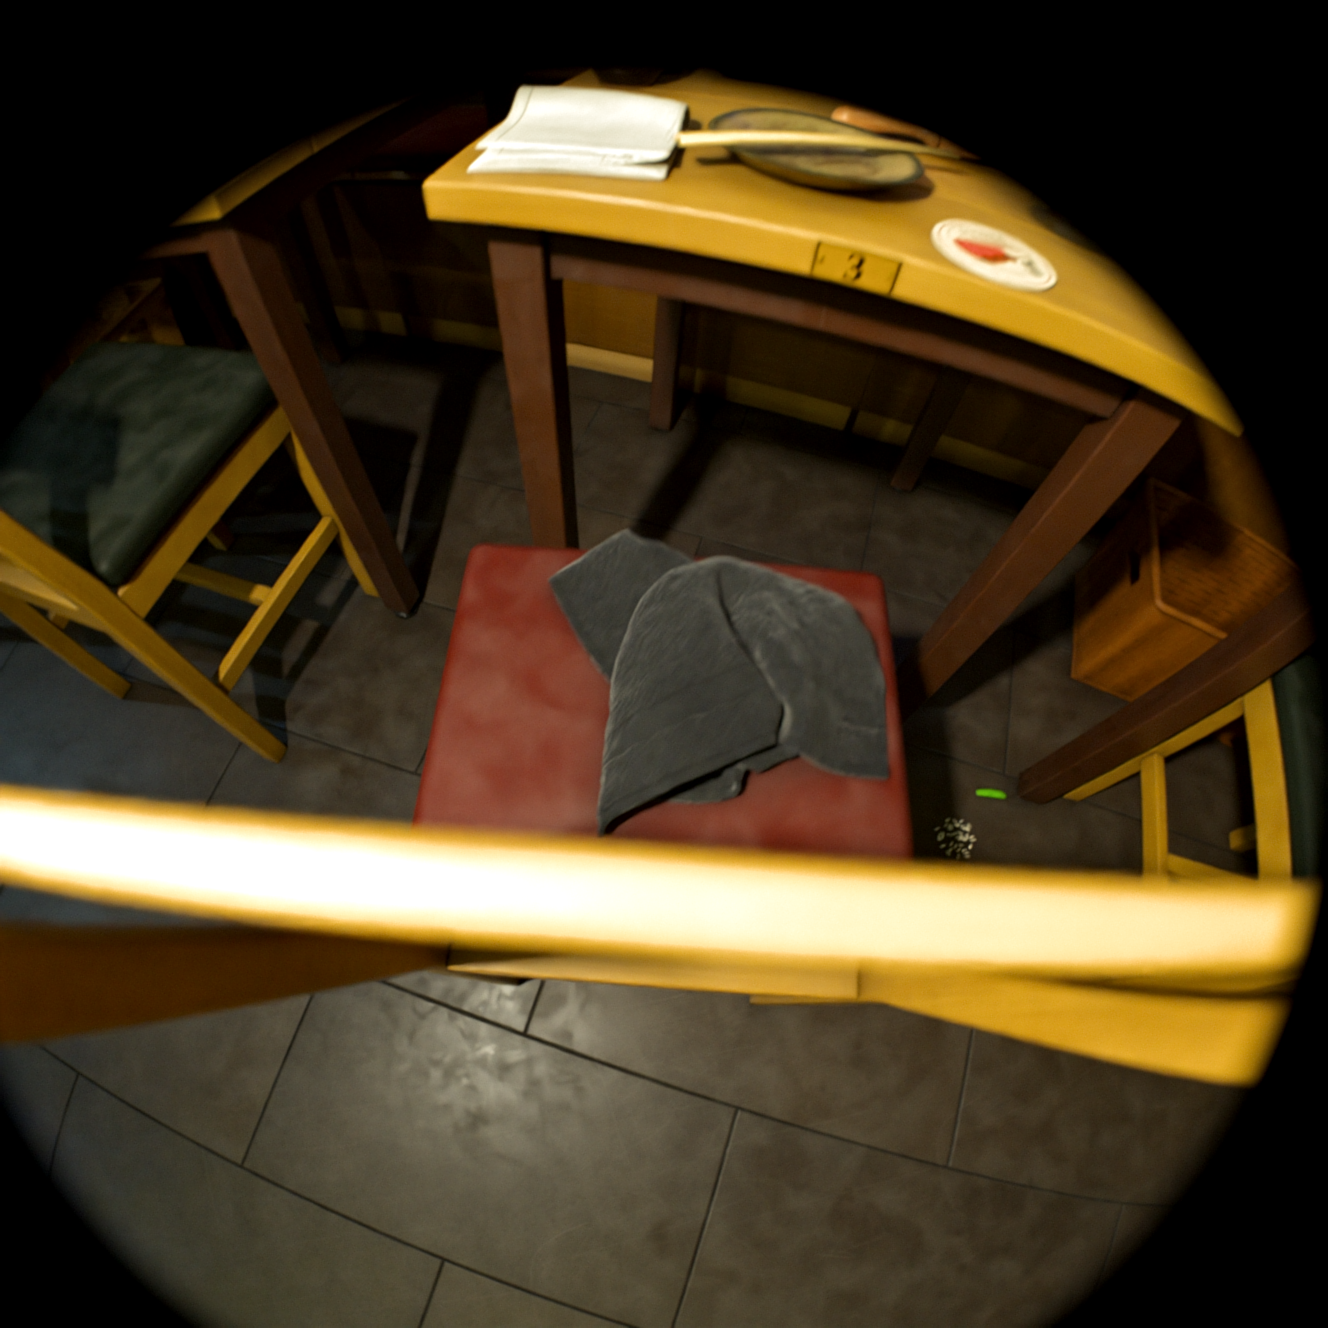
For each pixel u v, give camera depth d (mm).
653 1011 829
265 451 705
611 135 372
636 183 360
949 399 975
